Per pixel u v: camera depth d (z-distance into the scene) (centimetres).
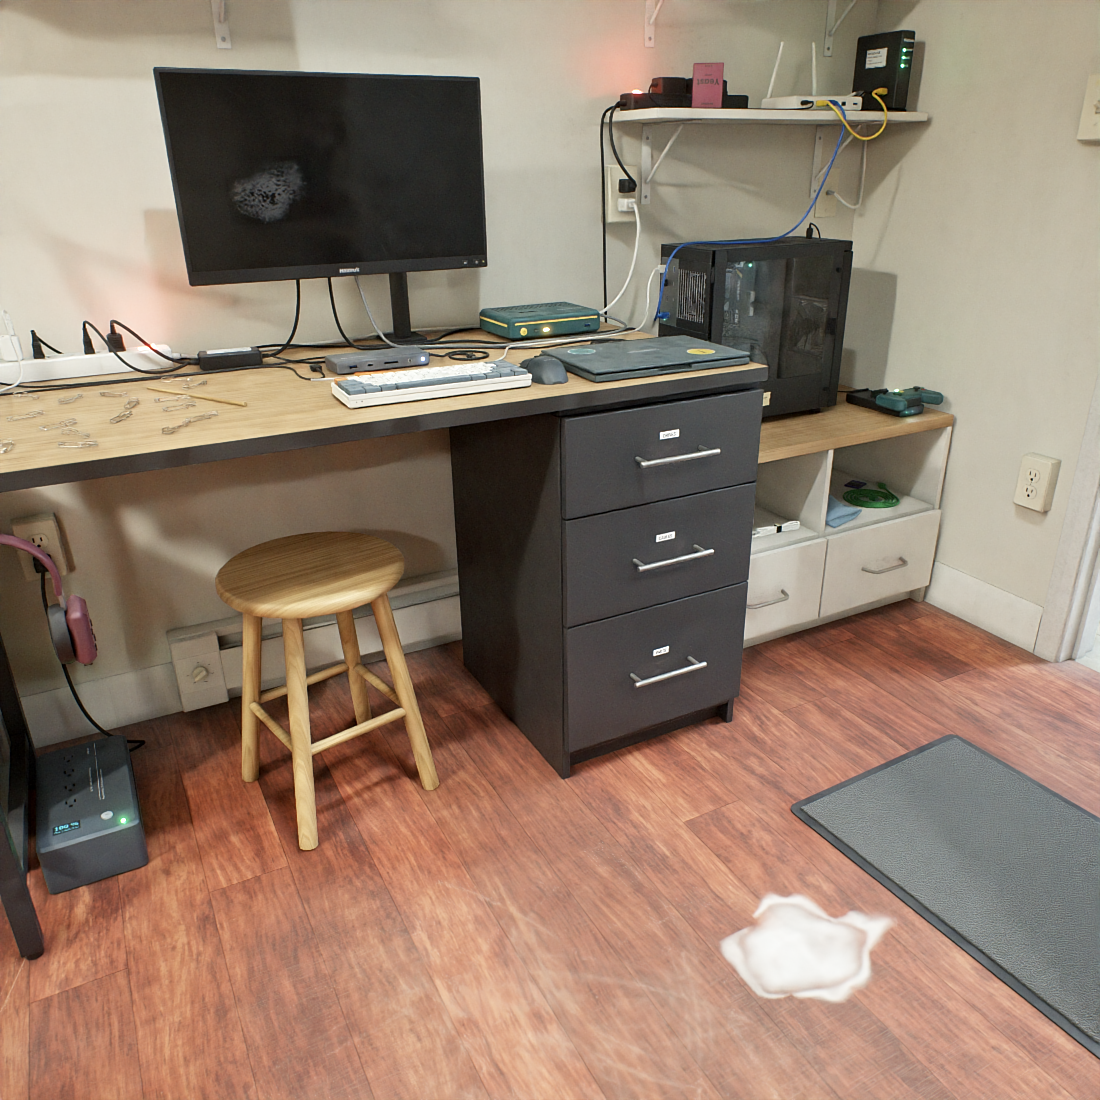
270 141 147.2
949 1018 121.7
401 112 155.1
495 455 167.0
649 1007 123.8
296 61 161.2
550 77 183.6
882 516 218.3
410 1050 118.3
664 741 180.5
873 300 233.1
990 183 198.0
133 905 142.1
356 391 130.5
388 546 158.5
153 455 113.2
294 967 130.7
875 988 126.2
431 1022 122.1
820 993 125.5
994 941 132.7
